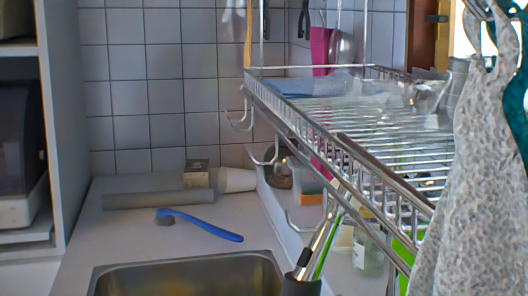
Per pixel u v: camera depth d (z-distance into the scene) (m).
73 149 1.466
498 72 0.192
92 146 1.755
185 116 1.805
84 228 1.353
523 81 0.195
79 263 1.171
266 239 1.293
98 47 1.703
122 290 1.164
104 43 1.705
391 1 0.998
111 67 1.723
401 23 0.960
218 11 1.766
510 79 0.191
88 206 1.500
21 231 1.277
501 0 0.197
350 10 1.215
